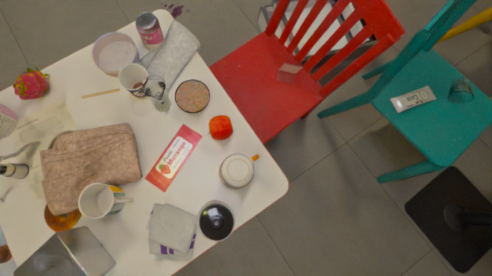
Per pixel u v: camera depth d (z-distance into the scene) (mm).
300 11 1032
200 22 1731
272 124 1099
